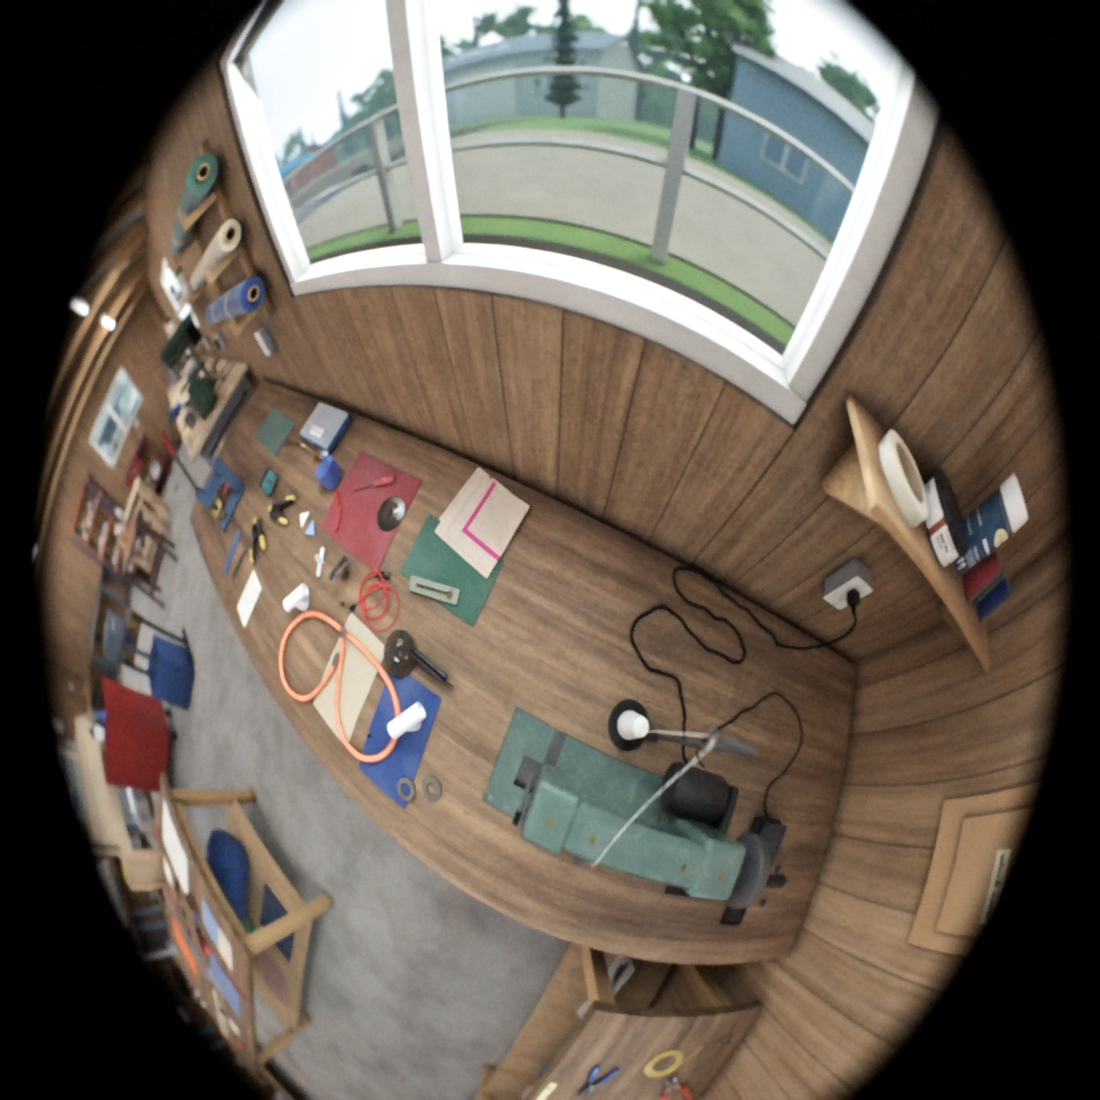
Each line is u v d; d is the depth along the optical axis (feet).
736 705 2.145
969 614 0.481
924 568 0.596
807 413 1.093
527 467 2.672
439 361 2.056
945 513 0.500
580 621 2.388
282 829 3.314
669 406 1.561
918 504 0.582
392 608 2.384
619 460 2.092
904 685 1.375
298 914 2.099
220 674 4.172
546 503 2.725
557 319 1.454
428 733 2.065
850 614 1.833
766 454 1.419
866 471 0.727
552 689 2.215
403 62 0.411
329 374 2.800
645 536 2.643
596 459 2.196
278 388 3.530
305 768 3.884
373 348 2.184
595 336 1.444
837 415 0.978
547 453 2.400
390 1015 2.113
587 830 1.221
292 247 1.500
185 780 2.776
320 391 3.240
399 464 2.870
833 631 2.137
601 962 2.037
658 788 1.957
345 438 3.020
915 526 0.629
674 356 1.319
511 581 2.487
